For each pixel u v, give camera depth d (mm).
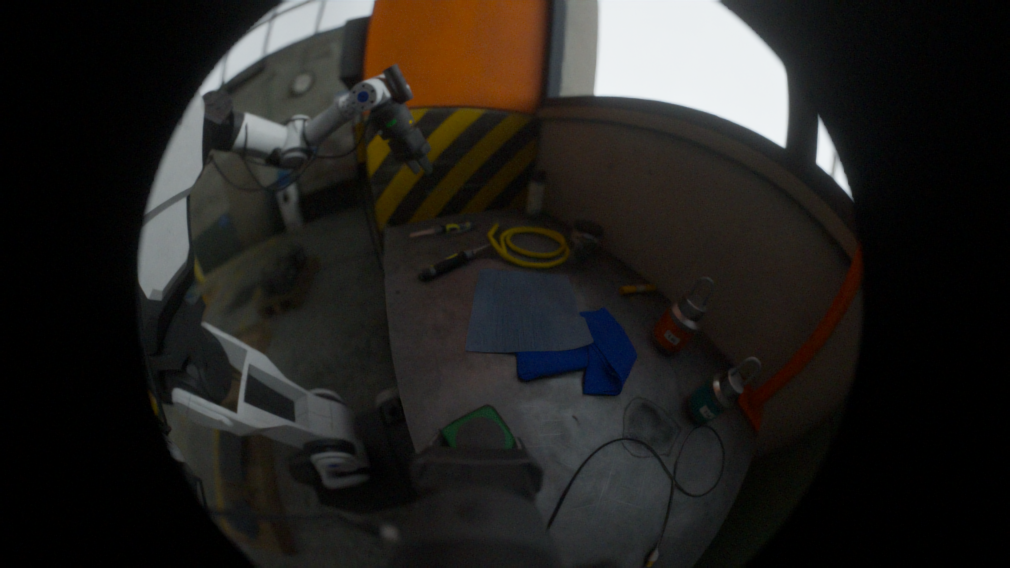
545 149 810
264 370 201
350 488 449
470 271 510
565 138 684
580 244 509
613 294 480
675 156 352
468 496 77
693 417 222
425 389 281
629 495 158
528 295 449
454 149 706
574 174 724
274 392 225
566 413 265
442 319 389
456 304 421
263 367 201
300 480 306
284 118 1423
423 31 289
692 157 307
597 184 646
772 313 197
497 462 139
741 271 278
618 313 429
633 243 594
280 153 212
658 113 317
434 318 389
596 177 637
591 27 376
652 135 381
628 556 79
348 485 413
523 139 790
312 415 268
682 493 131
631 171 504
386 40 263
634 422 244
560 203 857
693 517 87
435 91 506
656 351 348
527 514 70
